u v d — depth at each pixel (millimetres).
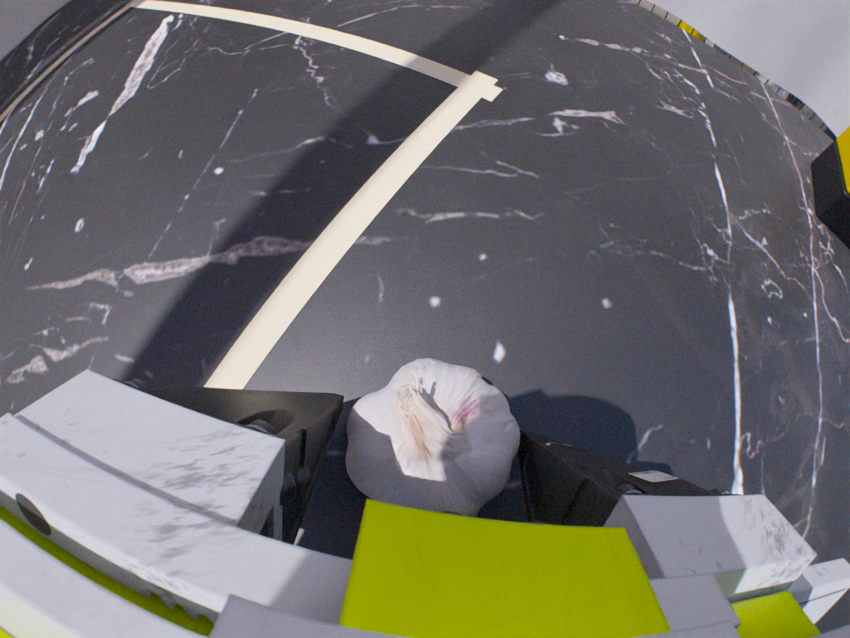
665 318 154
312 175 177
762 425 135
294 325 152
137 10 267
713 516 53
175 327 151
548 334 151
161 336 149
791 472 126
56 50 258
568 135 189
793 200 184
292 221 168
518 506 129
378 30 222
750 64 242
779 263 166
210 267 160
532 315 154
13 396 136
